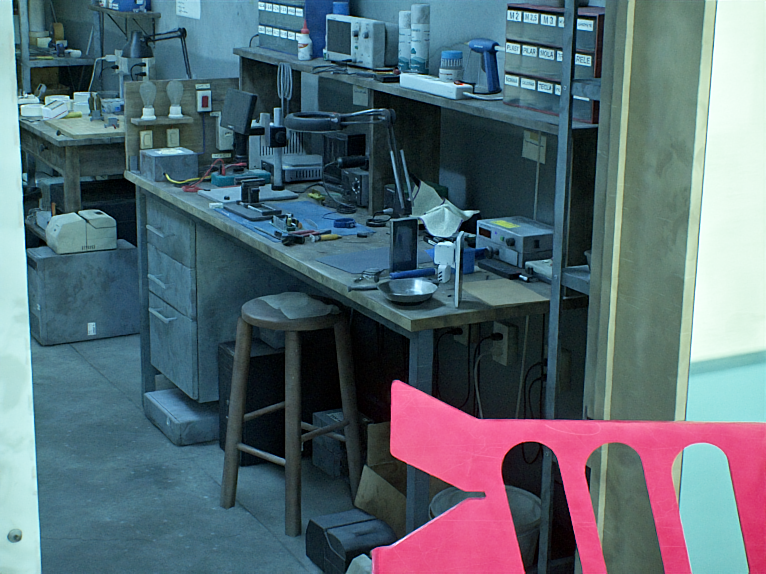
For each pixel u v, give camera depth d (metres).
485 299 3.291
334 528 3.759
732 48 1.767
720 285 1.851
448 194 4.332
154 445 4.689
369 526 3.771
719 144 1.794
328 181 4.608
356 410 4.160
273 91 4.995
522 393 4.084
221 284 4.575
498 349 4.079
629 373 1.946
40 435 4.764
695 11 1.749
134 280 5.822
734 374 1.900
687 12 1.762
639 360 1.923
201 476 4.441
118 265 5.773
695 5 1.748
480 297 3.305
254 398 4.463
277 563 3.863
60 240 5.644
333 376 4.577
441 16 4.255
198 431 4.690
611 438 1.486
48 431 4.801
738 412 1.920
